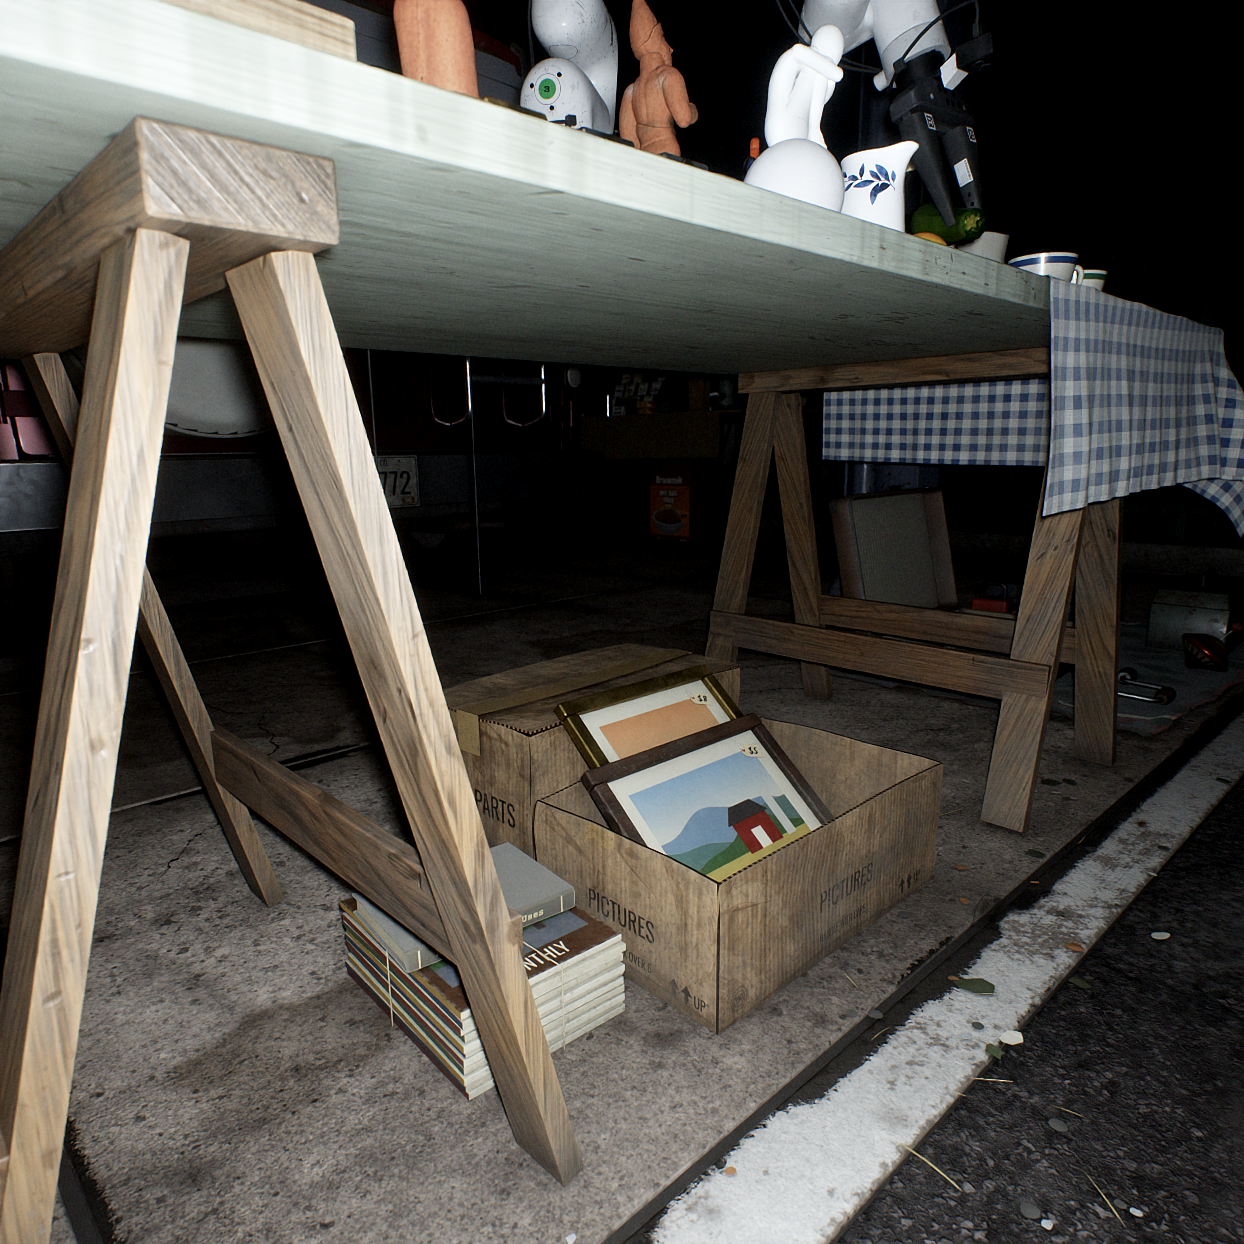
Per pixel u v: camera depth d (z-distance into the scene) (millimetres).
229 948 1032
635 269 698
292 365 464
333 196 422
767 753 1250
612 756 1134
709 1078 809
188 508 2190
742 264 684
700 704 1284
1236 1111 760
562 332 1077
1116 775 1523
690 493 4945
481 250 623
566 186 481
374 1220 665
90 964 1004
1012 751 1310
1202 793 1442
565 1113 678
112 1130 757
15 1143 411
